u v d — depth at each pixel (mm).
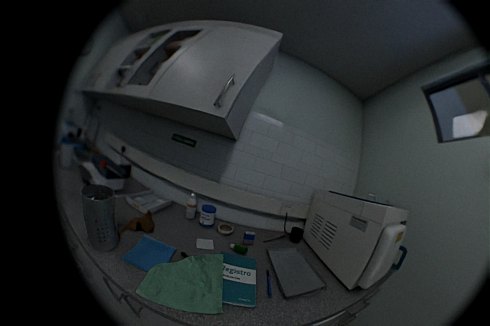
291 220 748
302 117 828
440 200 244
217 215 600
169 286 89
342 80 965
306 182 798
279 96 779
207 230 437
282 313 143
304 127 827
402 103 592
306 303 186
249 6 327
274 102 764
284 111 784
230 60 361
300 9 347
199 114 358
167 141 510
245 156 679
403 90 563
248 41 389
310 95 869
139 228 171
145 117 427
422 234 281
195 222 447
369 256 248
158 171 450
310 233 619
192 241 312
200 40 299
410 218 402
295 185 771
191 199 469
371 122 955
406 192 492
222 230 474
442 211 211
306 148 812
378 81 749
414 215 383
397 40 266
